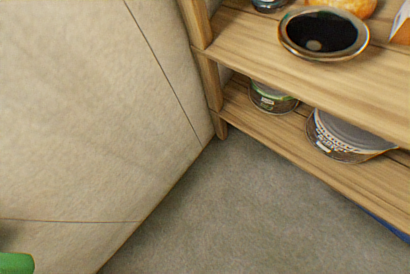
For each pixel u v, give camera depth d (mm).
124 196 684
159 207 956
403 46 279
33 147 368
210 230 804
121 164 573
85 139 439
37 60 311
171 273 779
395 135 235
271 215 733
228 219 796
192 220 858
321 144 488
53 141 390
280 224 704
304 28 352
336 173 473
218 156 959
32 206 433
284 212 717
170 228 880
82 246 674
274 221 718
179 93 599
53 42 314
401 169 415
